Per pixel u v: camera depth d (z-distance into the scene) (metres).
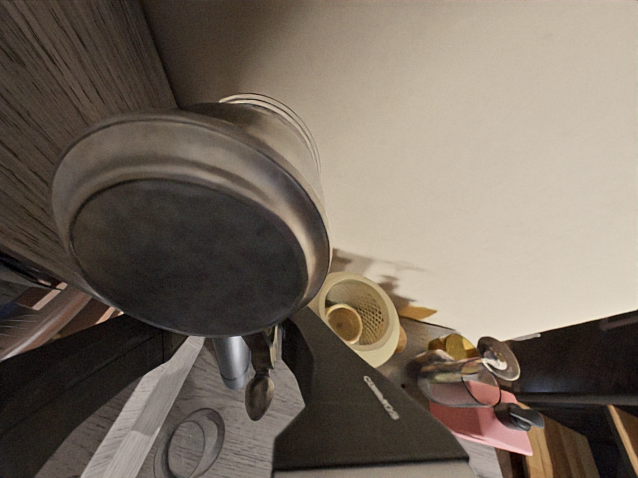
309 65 0.177
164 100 0.205
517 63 0.150
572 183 0.204
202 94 0.214
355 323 0.378
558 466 0.960
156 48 0.191
